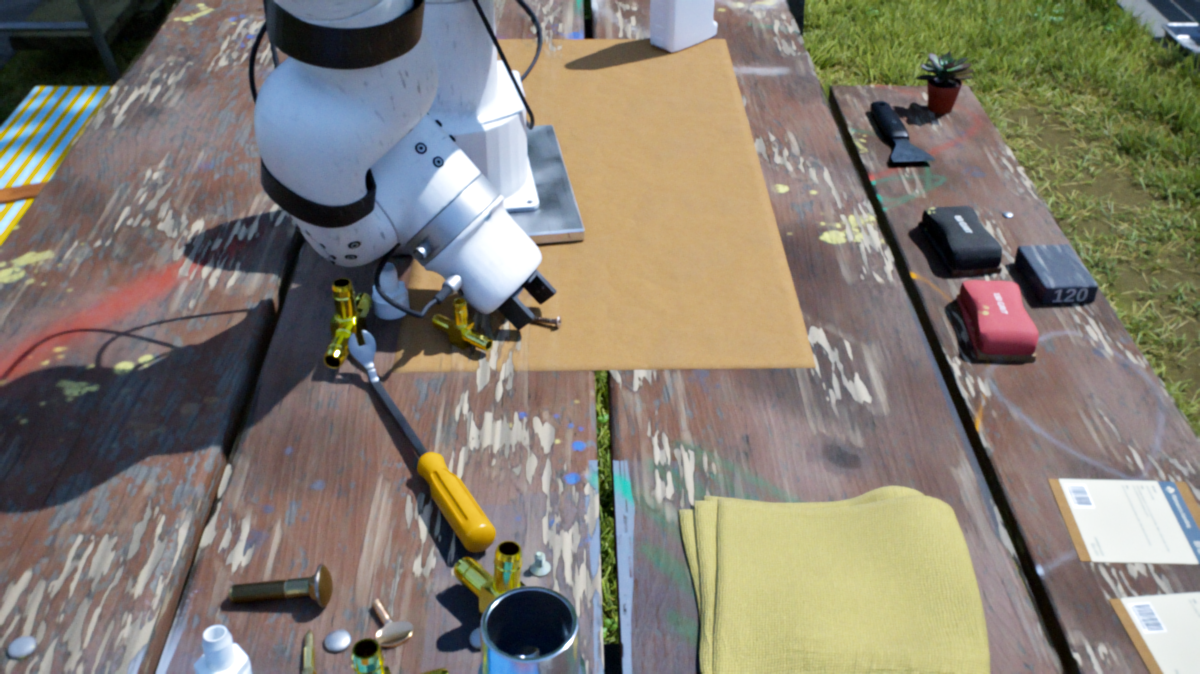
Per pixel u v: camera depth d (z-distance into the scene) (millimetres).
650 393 811
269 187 763
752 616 646
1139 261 2381
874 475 748
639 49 1292
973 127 1847
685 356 845
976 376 1336
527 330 868
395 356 841
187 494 726
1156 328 2194
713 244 968
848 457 761
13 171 1688
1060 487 1190
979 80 3029
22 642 629
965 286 1425
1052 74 3097
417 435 773
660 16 1266
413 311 806
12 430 772
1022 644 642
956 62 1853
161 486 731
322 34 663
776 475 747
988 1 3390
